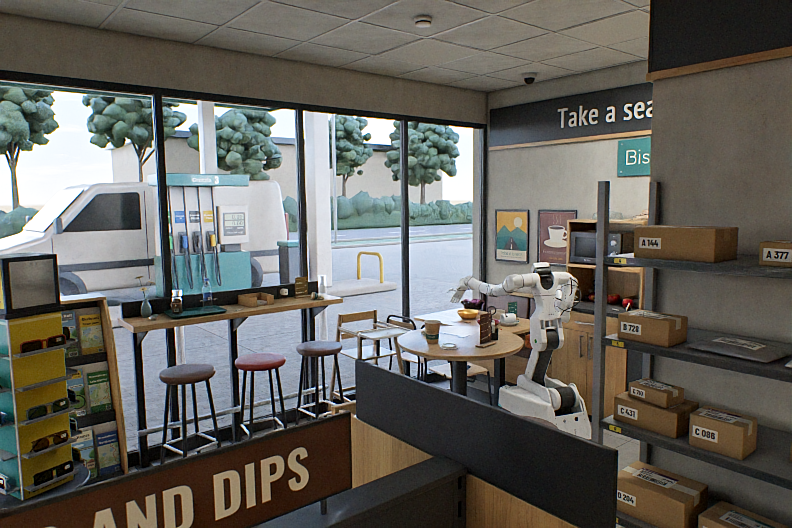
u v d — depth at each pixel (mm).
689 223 2465
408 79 5275
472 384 5689
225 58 4182
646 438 2214
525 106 5559
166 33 3773
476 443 958
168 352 4087
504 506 918
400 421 1114
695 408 2264
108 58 3699
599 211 2295
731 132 2310
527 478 878
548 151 5416
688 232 2072
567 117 5209
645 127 4658
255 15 3432
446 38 3964
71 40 3562
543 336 4173
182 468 693
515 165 5730
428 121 5469
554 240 5426
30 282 1930
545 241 5507
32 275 1935
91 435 3448
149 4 3223
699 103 2396
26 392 1937
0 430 1974
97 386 3561
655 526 2267
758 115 2232
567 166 5269
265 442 761
